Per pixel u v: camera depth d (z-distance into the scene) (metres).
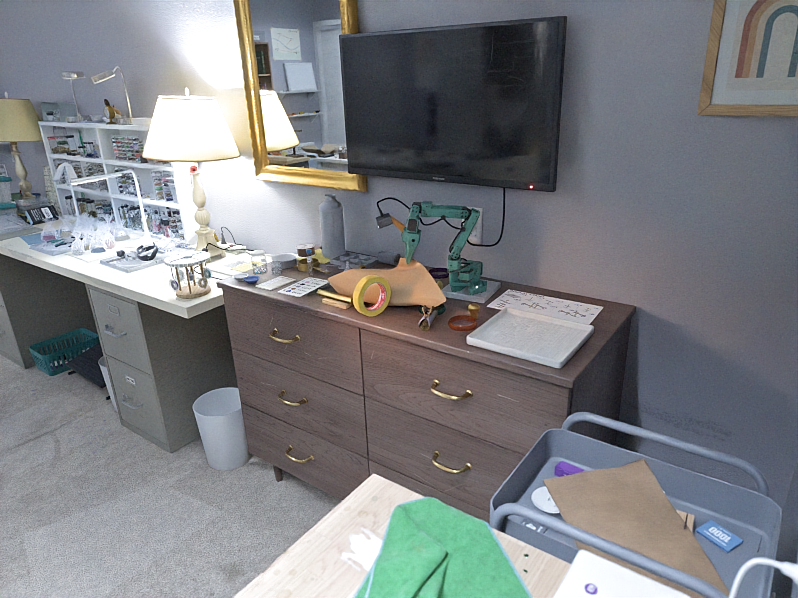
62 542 1.936
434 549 0.851
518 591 0.799
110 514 2.053
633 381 1.656
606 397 1.527
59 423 2.611
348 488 1.831
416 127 1.727
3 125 2.925
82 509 2.082
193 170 2.224
